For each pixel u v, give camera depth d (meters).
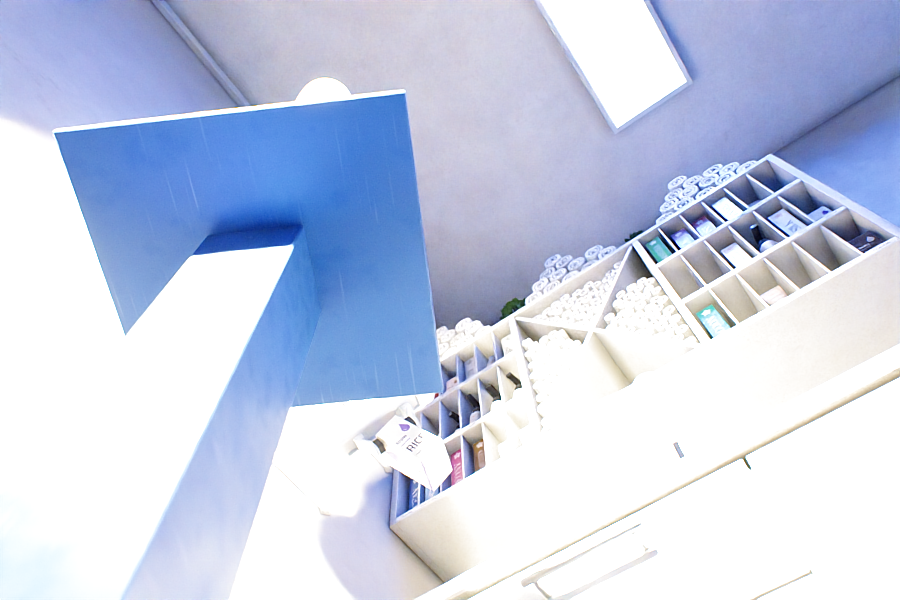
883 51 2.365
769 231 1.667
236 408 0.467
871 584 0.619
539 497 1.591
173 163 0.692
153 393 0.451
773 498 0.743
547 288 2.080
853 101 2.437
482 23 2.299
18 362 0.989
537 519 1.620
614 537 0.781
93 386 0.468
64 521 0.349
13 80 1.339
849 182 2.107
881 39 2.347
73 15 1.683
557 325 1.865
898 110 2.242
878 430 0.730
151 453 0.393
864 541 0.651
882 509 0.664
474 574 0.911
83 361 1.096
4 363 0.968
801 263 1.555
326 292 0.758
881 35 2.342
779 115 2.453
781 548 0.695
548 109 2.427
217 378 0.460
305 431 1.541
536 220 2.607
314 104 0.669
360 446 1.048
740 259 1.651
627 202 2.583
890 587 0.608
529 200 2.572
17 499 0.369
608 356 1.764
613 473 1.564
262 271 0.619
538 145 2.482
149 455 0.391
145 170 0.694
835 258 1.551
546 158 2.504
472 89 2.392
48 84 1.432
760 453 0.797
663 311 1.652
